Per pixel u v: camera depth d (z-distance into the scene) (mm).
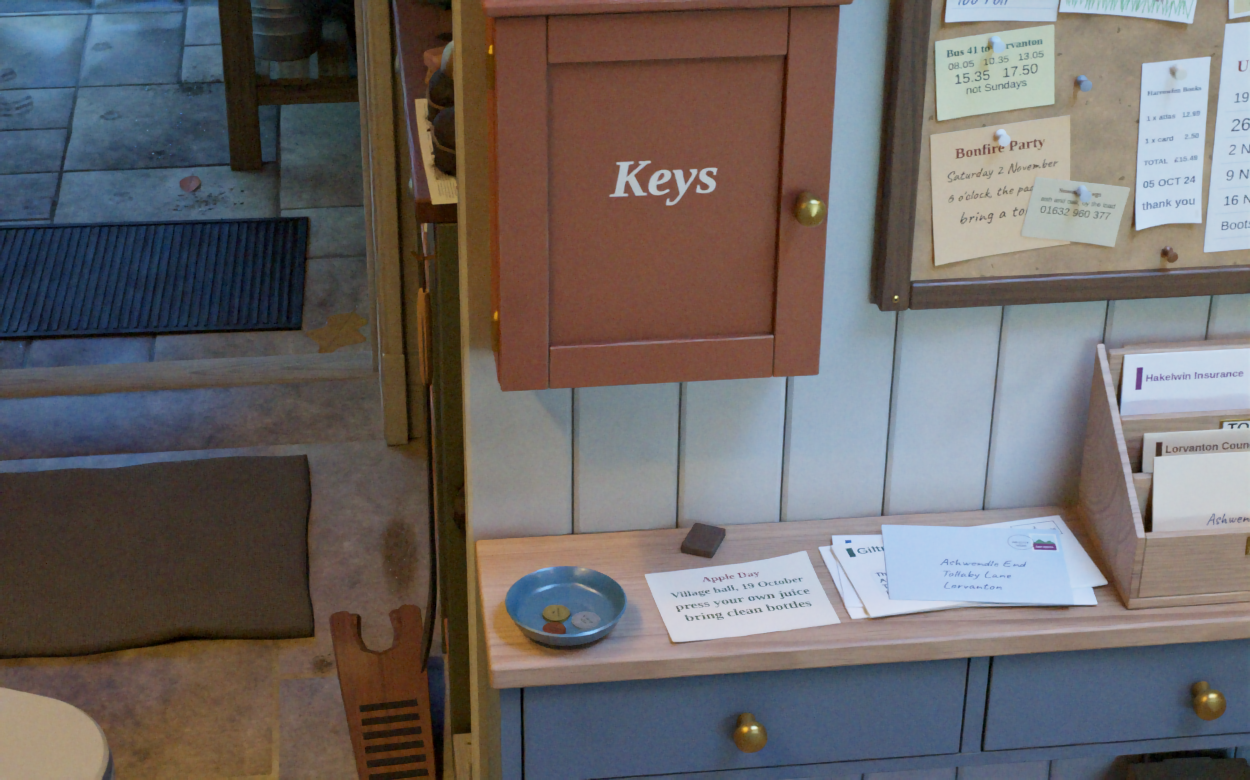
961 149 2011
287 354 4291
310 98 4915
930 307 2075
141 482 3893
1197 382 2127
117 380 4192
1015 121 2006
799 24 1852
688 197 1921
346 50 5002
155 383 4185
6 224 4728
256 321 4381
